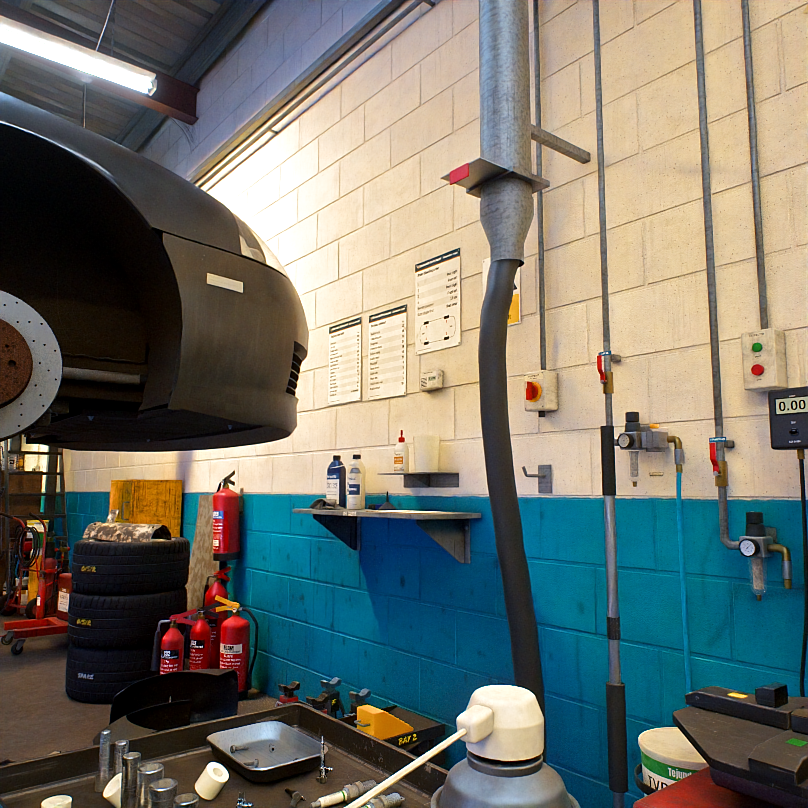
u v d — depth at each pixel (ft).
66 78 18.914
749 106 6.521
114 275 6.246
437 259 10.028
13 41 13.123
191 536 16.212
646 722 6.959
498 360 6.740
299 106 13.727
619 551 7.341
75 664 12.511
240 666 12.583
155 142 20.635
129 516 15.945
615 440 7.235
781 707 4.269
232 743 3.021
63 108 20.366
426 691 9.509
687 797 4.098
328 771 2.733
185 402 5.369
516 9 7.117
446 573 9.382
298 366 6.611
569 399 8.007
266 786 2.673
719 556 6.509
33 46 13.405
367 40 11.975
